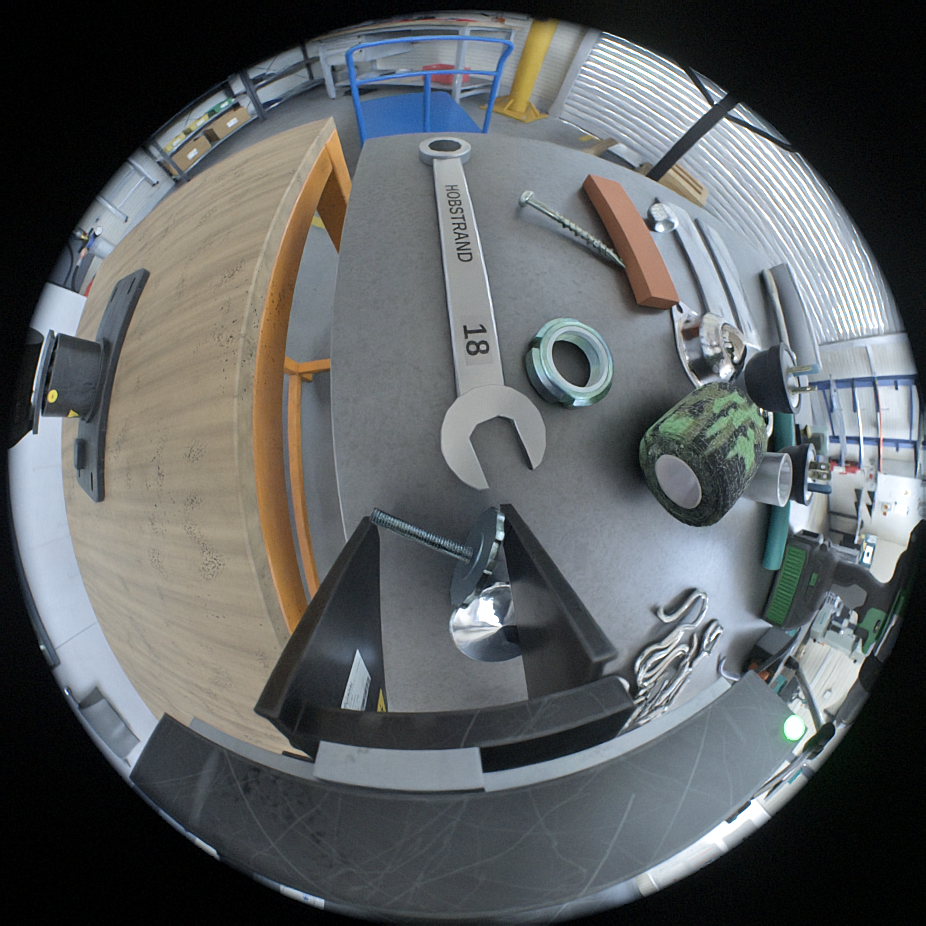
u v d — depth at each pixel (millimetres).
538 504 116
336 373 103
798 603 113
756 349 127
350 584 64
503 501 115
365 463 108
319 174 110
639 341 116
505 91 672
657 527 125
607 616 126
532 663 65
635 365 116
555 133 847
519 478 115
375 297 102
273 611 111
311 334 877
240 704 106
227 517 99
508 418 106
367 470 108
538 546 70
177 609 97
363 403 106
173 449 92
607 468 118
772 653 131
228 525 99
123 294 59
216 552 99
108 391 73
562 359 112
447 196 93
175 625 97
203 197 68
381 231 98
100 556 81
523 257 107
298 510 796
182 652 98
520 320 109
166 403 89
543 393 108
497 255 105
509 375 111
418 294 104
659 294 102
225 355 92
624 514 122
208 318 88
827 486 66
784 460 90
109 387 73
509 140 96
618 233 101
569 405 106
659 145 617
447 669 119
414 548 113
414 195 97
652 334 116
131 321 74
